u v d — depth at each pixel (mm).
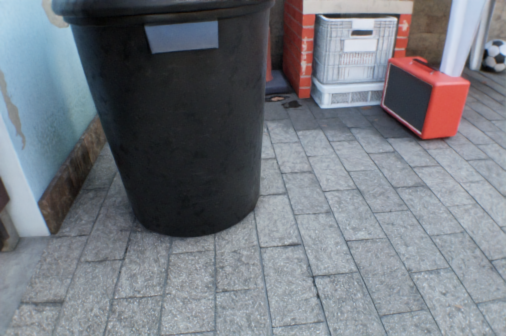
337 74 1761
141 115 767
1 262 920
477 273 866
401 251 944
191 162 843
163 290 851
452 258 915
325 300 816
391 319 768
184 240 992
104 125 864
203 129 801
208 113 784
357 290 838
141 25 646
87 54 734
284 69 2299
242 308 802
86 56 741
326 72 1753
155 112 758
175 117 767
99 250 964
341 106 1804
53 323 762
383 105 1732
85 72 796
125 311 797
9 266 909
